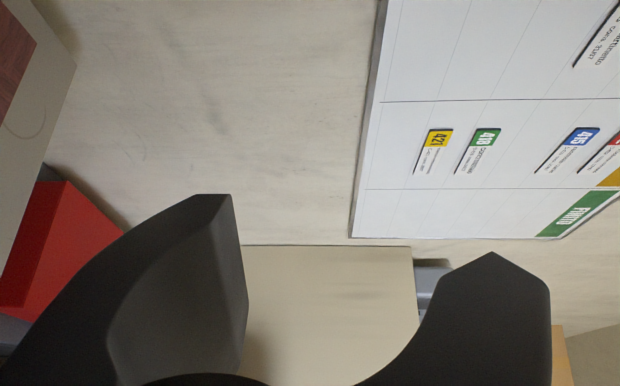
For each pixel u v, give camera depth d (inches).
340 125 28.54
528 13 19.52
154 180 36.47
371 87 24.16
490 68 22.78
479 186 34.87
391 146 29.76
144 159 33.32
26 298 27.86
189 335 4.72
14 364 2.94
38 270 29.05
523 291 3.77
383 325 45.72
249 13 20.59
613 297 69.78
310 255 49.82
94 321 3.24
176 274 4.23
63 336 3.13
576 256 51.72
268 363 44.55
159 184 37.12
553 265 55.11
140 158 33.20
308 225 44.92
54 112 18.50
